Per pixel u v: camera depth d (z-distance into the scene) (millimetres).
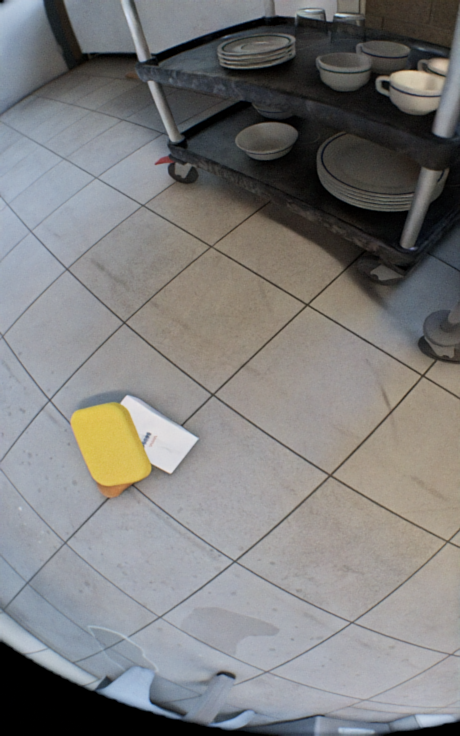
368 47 520
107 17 1074
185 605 585
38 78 1531
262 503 702
